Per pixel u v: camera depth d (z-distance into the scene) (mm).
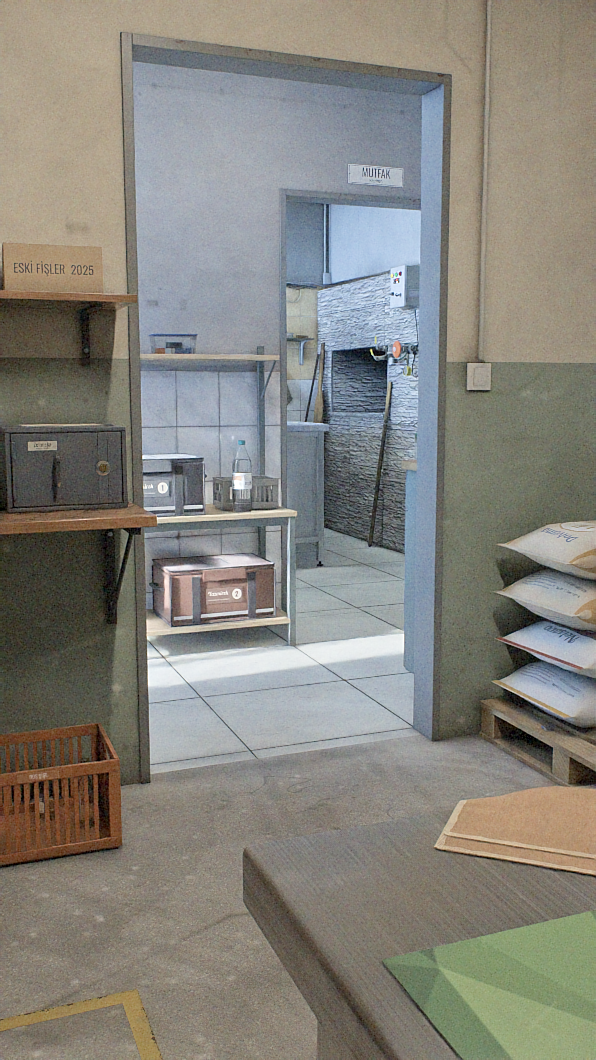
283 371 4766
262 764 3065
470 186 3056
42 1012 1846
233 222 4591
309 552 7073
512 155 3095
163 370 4563
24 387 2653
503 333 3168
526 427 3246
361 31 2864
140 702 2878
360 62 2875
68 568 2760
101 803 2731
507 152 3087
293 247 8107
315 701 3684
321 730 3370
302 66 2808
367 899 505
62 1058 1719
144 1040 1765
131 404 2754
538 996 422
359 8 2852
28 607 2734
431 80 2953
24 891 2292
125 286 2715
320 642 4546
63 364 2682
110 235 2682
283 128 4618
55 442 2449
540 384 3244
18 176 2578
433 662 3225
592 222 3234
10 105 2548
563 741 2908
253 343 4703
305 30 2803
